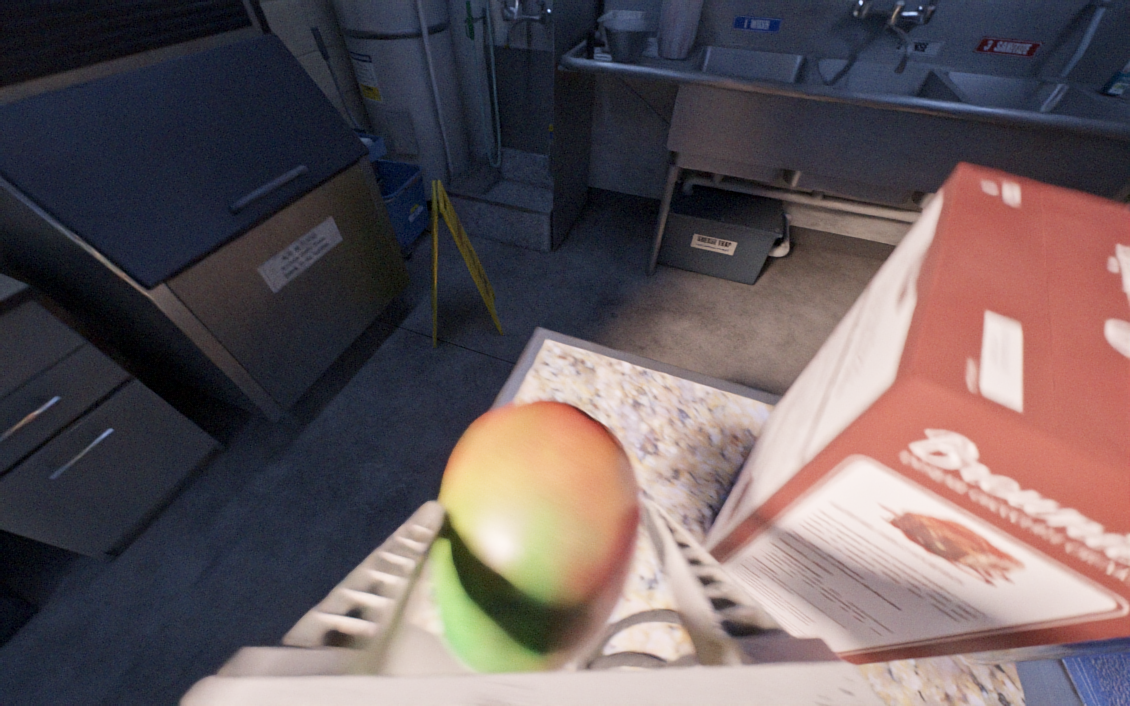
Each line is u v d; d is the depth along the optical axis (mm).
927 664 292
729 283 1979
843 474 162
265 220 1064
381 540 1176
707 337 1733
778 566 233
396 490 1277
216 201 958
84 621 1033
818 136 1309
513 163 2481
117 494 1079
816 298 1908
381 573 128
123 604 1061
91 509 1031
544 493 160
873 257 2120
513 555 151
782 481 203
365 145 1297
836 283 1984
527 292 1926
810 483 178
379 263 1528
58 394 914
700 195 1936
